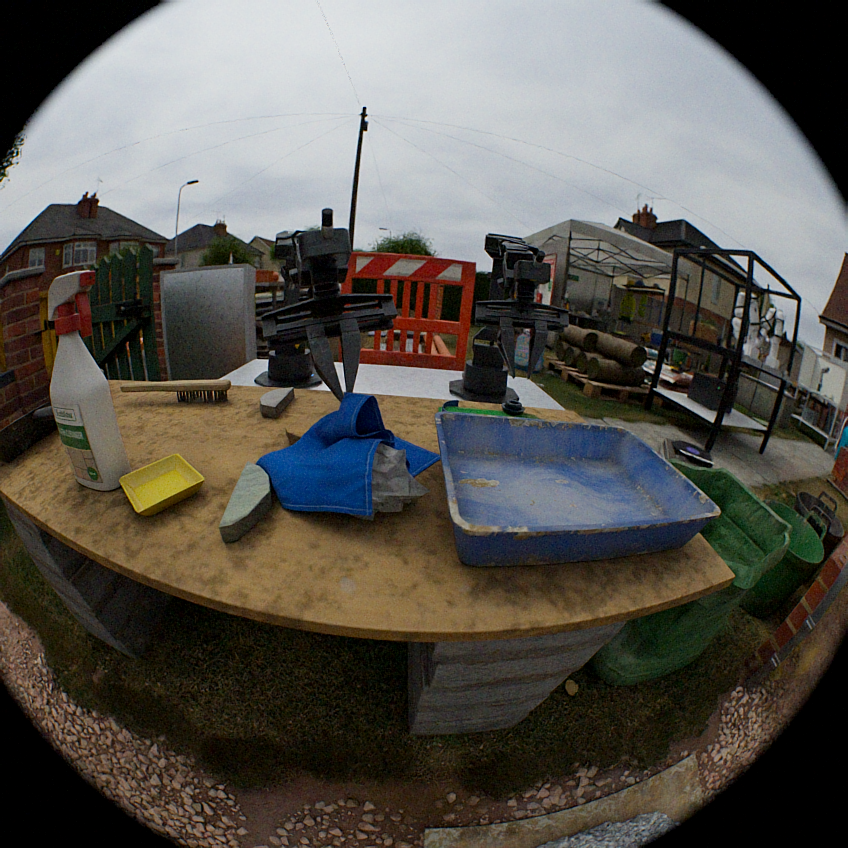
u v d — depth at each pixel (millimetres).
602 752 326
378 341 2406
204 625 562
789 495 1113
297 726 408
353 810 256
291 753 350
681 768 187
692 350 5058
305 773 313
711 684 374
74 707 190
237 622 605
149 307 766
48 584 438
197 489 292
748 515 476
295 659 558
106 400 250
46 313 1685
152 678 390
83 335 206
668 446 1596
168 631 519
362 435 311
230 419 479
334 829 204
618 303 7624
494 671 288
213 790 211
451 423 419
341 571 238
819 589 212
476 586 233
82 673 289
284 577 223
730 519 532
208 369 1471
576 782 278
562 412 645
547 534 215
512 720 399
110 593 394
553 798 253
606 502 339
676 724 317
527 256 471
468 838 191
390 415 550
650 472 349
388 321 370
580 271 7208
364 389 861
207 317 1369
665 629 395
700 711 313
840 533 366
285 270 675
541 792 274
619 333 6639
